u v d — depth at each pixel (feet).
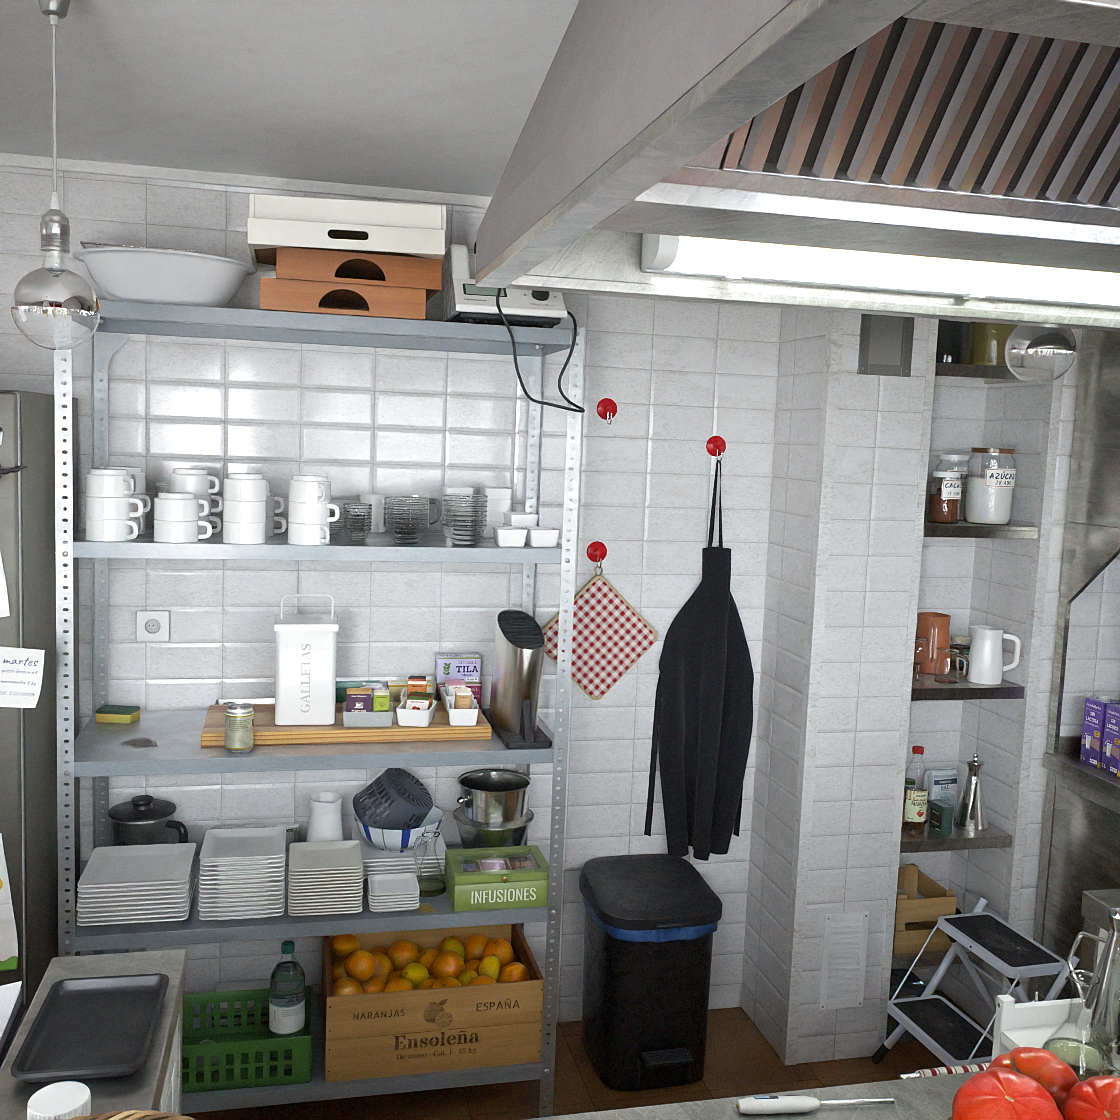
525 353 10.322
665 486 10.875
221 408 9.852
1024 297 5.964
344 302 9.440
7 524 7.403
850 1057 10.786
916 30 3.155
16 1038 3.814
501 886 9.257
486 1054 9.407
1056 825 10.827
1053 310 6.112
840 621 10.252
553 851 9.275
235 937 8.752
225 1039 9.652
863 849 10.568
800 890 10.453
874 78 3.312
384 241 8.081
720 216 3.556
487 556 8.882
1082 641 10.933
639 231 3.866
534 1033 9.490
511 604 10.653
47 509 8.339
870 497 10.188
